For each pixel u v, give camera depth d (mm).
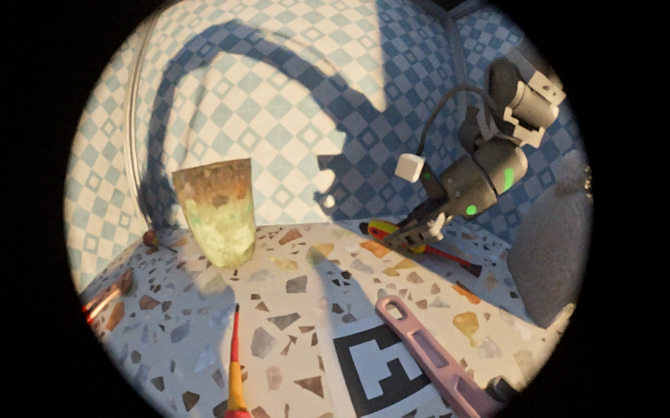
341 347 96
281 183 282
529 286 68
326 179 295
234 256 164
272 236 267
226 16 100
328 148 273
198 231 131
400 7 133
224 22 108
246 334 98
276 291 153
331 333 109
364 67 216
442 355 61
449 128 293
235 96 199
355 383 64
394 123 272
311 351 92
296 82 213
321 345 98
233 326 97
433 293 139
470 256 188
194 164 227
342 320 123
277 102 222
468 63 181
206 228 131
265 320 116
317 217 323
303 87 219
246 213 168
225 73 173
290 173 278
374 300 143
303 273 185
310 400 51
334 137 267
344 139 271
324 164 283
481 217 282
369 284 166
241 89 196
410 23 160
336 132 263
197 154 222
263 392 52
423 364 62
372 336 104
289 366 77
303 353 90
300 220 318
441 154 319
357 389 59
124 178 145
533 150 109
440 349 66
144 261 138
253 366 71
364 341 100
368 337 103
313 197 305
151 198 218
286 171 275
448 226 298
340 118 254
